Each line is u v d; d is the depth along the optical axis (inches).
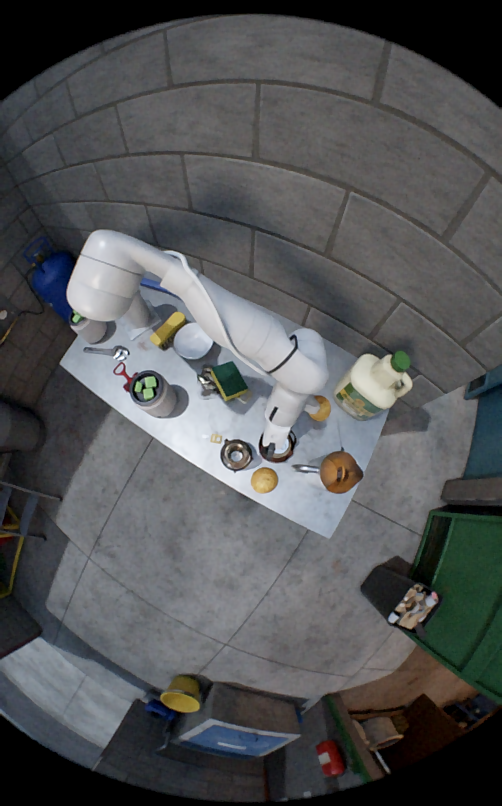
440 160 6.12
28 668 32.84
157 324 32.42
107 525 57.09
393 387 22.58
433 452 62.19
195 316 12.03
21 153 11.90
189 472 61.24
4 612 35.40
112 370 30.77
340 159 10.48
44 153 13.52
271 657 47.25
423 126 4.56
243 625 50.61
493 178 4.23
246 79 5.77
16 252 33.89
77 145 13.23
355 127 7.39
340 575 54.23
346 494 27.08
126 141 13.27
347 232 16.38
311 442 28.61
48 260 39.01
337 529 57.59
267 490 26.19
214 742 21.68
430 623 33.66
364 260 17.99
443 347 20.10
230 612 51.74
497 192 4.86
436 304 16.76
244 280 29.86
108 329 32.39
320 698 40.39
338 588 53.22
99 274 8.57
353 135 8.09
